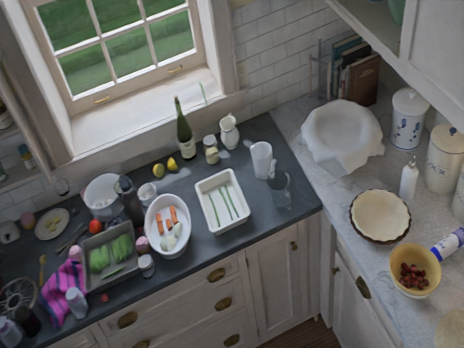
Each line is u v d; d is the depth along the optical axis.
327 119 2.041
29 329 1.694
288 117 2.302
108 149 2.092
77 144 2.133
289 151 2.145
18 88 1.788
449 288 1.589
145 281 1.809
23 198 2.102
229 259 1.921
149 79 2.332
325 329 2.538
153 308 1.907
